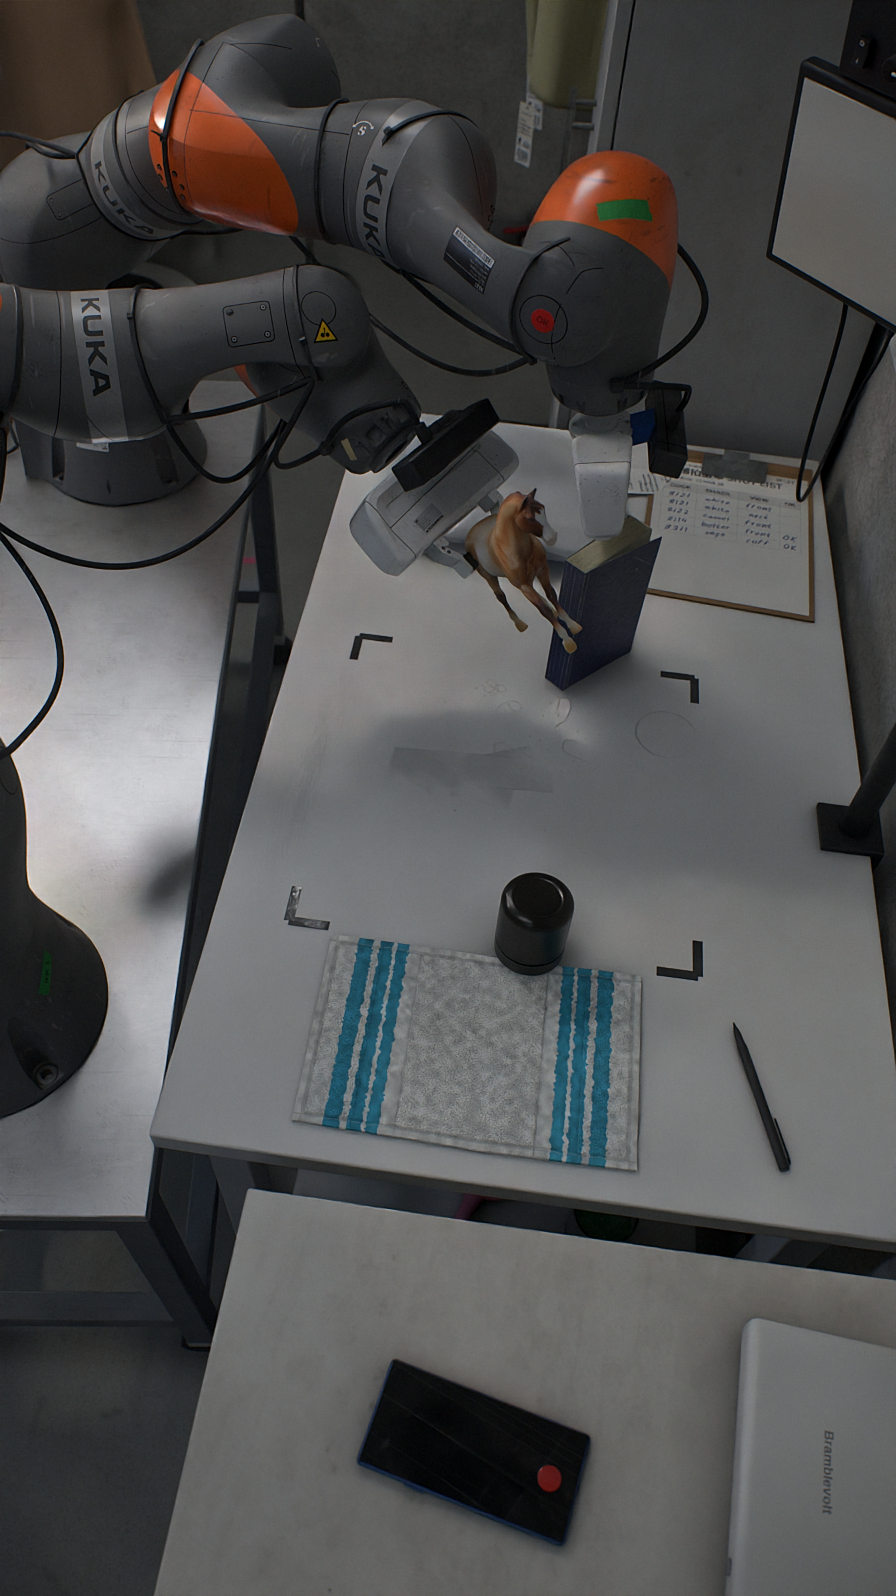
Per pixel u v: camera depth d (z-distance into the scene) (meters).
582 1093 0.991
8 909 0.910
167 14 3.018
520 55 2.992
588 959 1.078
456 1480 0.774
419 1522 0.765
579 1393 0.820
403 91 3.102
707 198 1.364
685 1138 0.974
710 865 1.152
